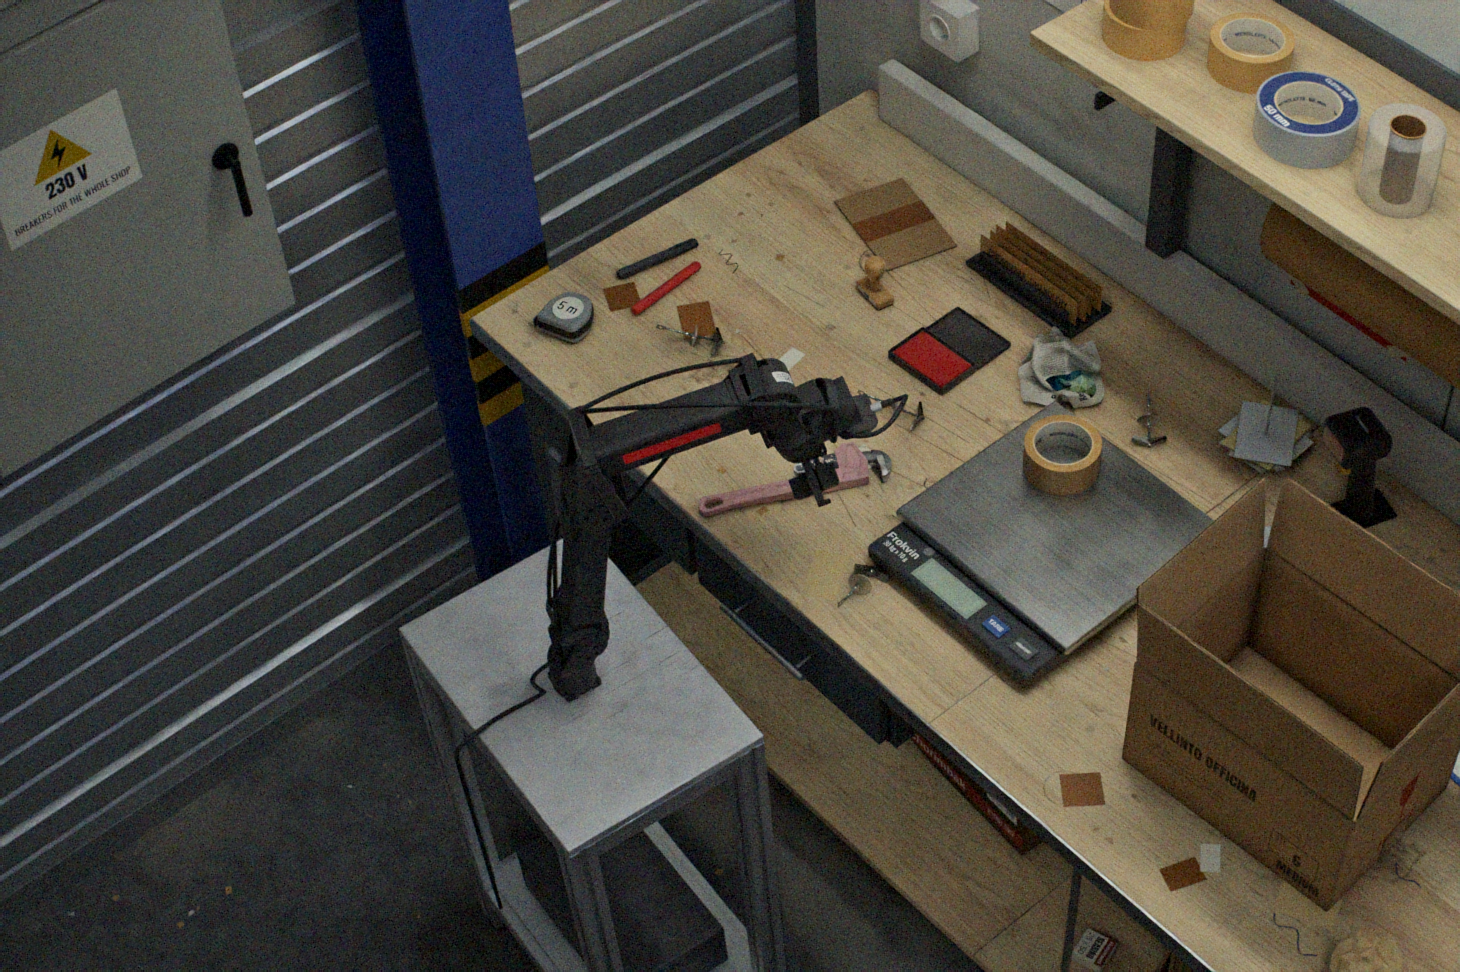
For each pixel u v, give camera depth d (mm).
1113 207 3256
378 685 3917
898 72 3470
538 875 3369
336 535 3628
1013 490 2967
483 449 3757
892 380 3171
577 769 2848
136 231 2772
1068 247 3353
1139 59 2668
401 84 3141
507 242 3282
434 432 3659
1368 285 2552
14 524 3088
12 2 2533
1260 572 2735
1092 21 2722
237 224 2894
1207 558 2597
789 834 3718
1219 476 3051
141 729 3542
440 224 3369
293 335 3294
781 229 3385
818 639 2891
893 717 2952
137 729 3534
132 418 3147
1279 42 2647
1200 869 2631
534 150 3440
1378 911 2589
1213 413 3131
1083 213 3276
